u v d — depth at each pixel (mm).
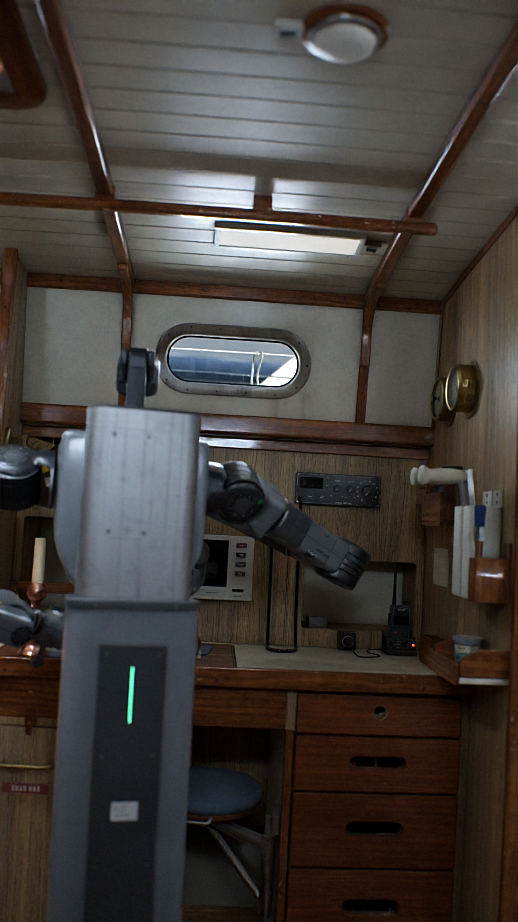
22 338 2315
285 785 1872
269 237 2000
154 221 1974
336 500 2400
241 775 2126
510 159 1590
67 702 1367
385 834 1882
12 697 1858
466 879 1858
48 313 2343
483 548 1774
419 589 2417
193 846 2361
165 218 1955
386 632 2360
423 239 1999
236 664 2037
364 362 2382
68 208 1793
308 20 1178
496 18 1158
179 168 1706
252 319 2374
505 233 1868
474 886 1801
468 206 1811
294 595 2393
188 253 2153
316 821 1861
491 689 1786
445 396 2193
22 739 1835
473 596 1703
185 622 1422
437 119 1460
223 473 1672
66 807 1349
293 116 1479
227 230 1966
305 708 1880
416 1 1132
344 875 1855
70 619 1381
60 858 1344
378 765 1969
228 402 2390
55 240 2106
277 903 1850
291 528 1750
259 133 1547
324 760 1874
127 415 1432
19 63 1307
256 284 2337
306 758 1871
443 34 1205
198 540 1574
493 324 1921
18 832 1818
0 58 1293
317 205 1848
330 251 2064
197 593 2351
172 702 1405
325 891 1850
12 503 1570
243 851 2361
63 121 1534
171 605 1414
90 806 1353
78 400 2367
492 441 1883
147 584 1423
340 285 2315
